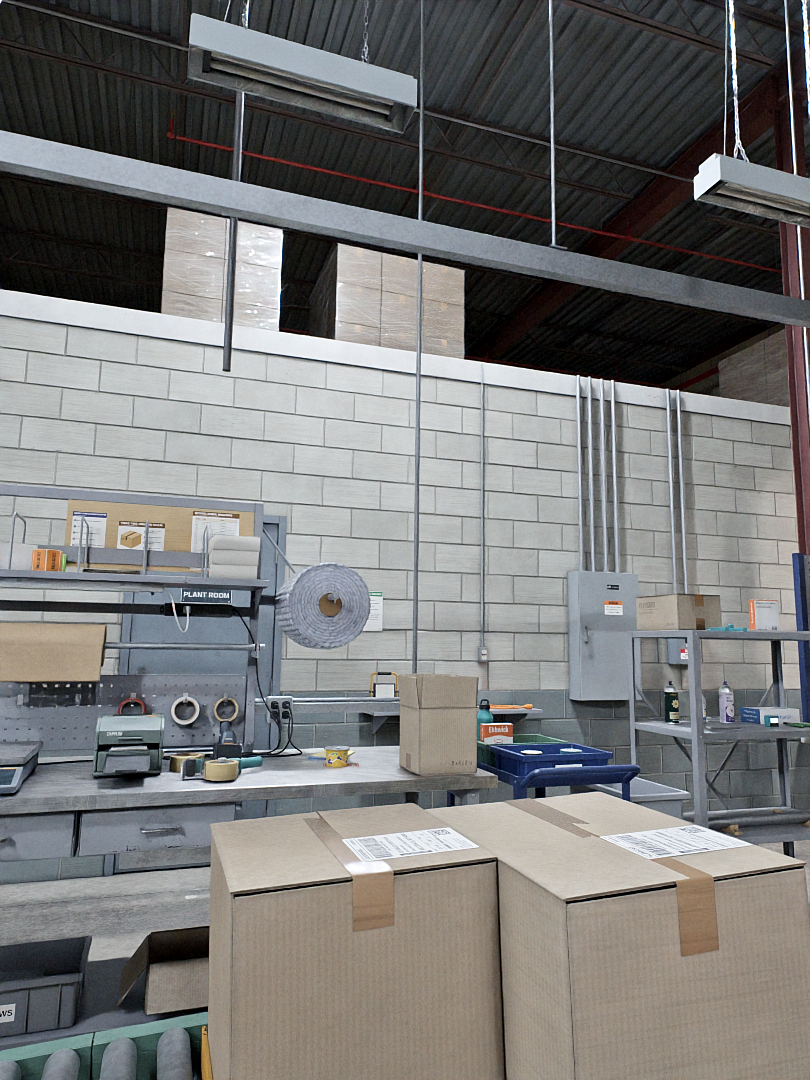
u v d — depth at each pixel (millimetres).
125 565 2825
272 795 2200
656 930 762
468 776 2412
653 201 7925
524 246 2285
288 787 2218
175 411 4652
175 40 6151
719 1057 765
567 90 6685
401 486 5079
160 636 4450
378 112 2792
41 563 2517
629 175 7862
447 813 1091
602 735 5324
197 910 3662
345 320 5720
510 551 5283
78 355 4509
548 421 5532
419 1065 813
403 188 7199
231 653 4570
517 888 828
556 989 745
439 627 5031
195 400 4702
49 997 2154
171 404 4650
